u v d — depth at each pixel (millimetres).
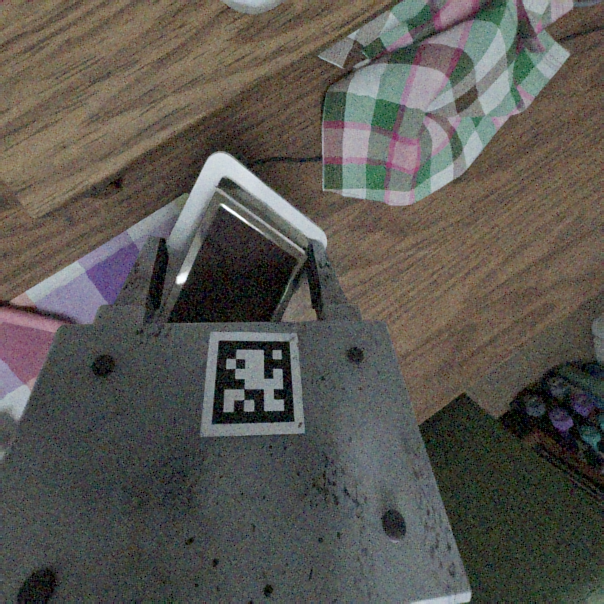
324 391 99
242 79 184
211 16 174
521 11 269
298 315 331
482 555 311
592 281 417
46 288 271
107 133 174
